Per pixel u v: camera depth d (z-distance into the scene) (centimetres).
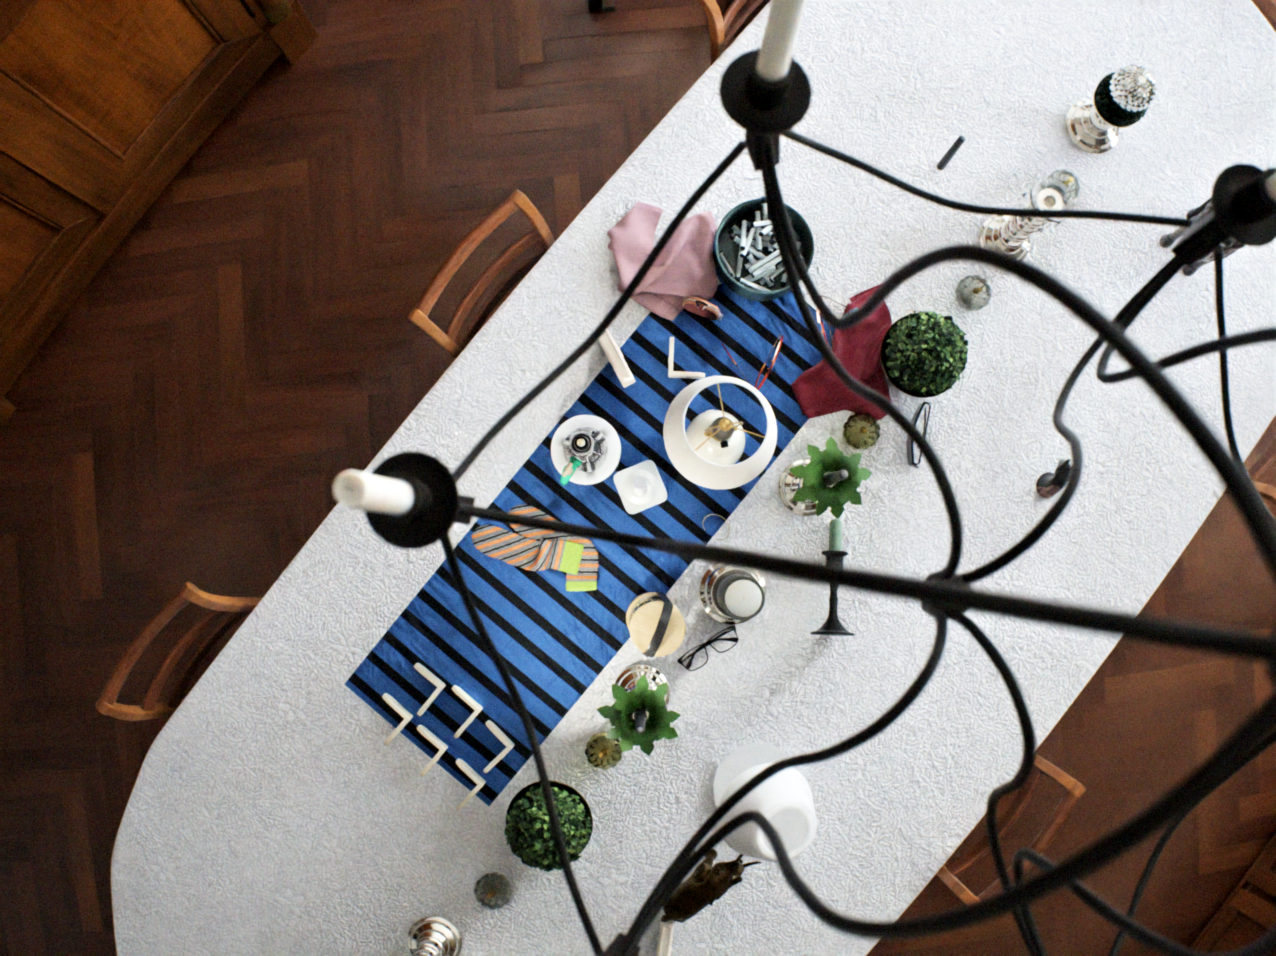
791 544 238.9
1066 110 244.0
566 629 237.8
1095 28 245.1
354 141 318.5
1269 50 244.8
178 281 316.4
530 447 239.9
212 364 315.1
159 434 314.1
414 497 72.5
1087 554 238.6
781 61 70.3
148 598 311.6
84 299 316.2
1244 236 77.6
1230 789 308.5
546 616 238.0
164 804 235.7
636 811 236.0
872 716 237.0
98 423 314.2
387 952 234.2
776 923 234.6
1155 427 240.1
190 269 316.6
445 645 237.7
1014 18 245.1
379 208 317.4
